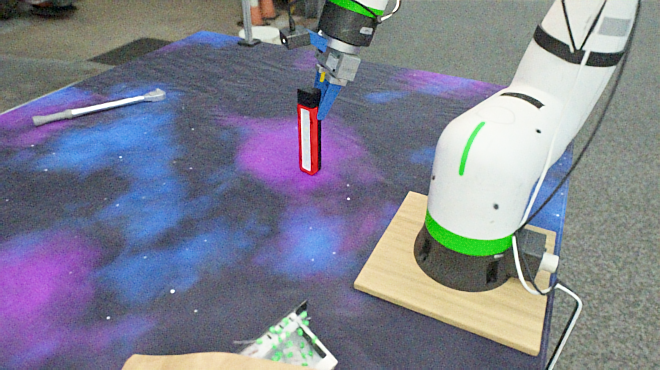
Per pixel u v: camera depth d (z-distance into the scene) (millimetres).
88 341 626
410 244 769
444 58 4069
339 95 1278
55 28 4635
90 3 5421
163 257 757
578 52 614
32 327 643
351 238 800
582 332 1726
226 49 1571
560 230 823
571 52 619
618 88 3575
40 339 627
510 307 663
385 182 939
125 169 967
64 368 592
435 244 687
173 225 823
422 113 1194
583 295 1872
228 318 659
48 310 667
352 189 918
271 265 745
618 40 614
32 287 702
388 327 649
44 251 766
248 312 668
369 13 772
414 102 1247
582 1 599
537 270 666
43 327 643
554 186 934
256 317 661
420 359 609
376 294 690
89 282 712
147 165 981
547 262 673
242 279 720
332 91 853
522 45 4375
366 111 1200
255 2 4641
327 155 1021
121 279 717
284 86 1324
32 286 704
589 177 2569
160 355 609
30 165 976
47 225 819
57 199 881
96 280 715
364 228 822
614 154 2772
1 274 723
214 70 1417
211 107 1209
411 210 843
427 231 703
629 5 586
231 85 1326
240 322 654
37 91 3408
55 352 611
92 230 810
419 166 989
